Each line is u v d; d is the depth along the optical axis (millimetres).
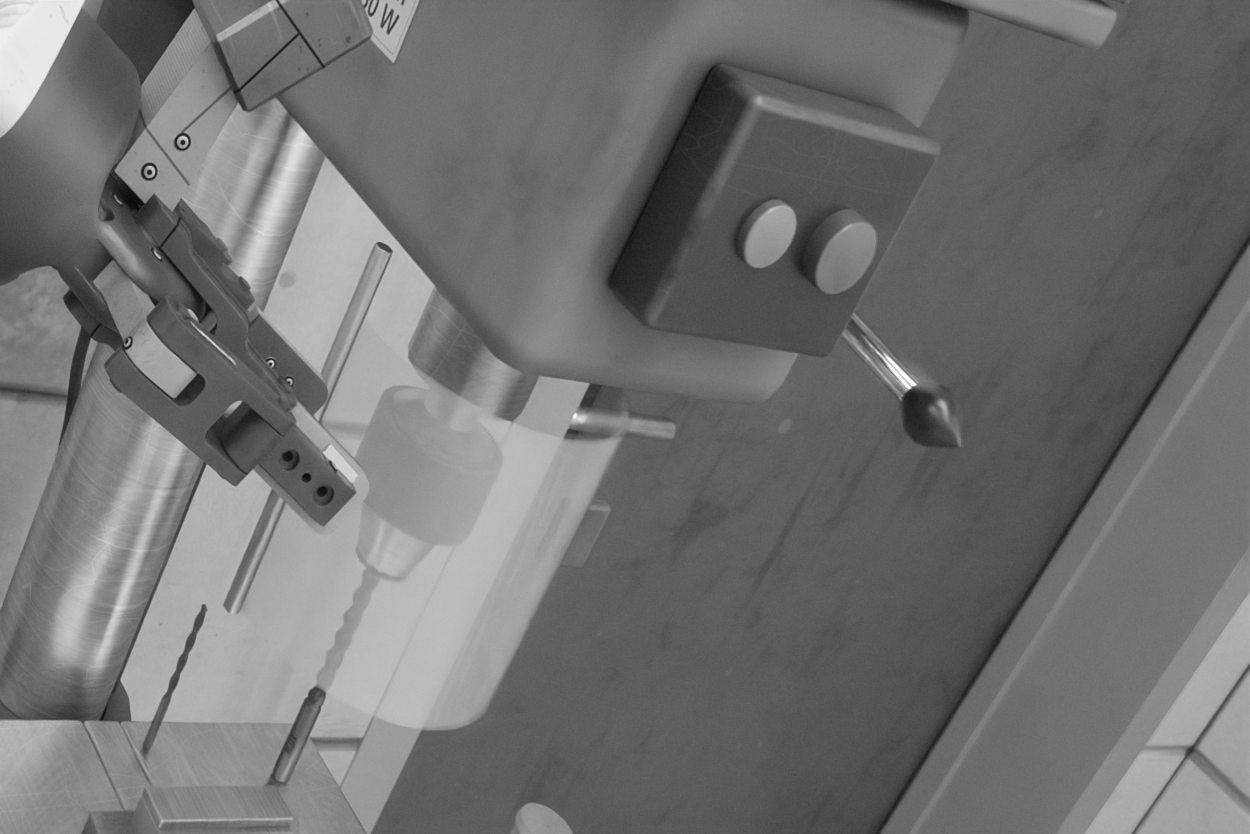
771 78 637
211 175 920
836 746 2084
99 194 522
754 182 628
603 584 1766
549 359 671
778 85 633
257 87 530
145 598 1034
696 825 2049
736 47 630
